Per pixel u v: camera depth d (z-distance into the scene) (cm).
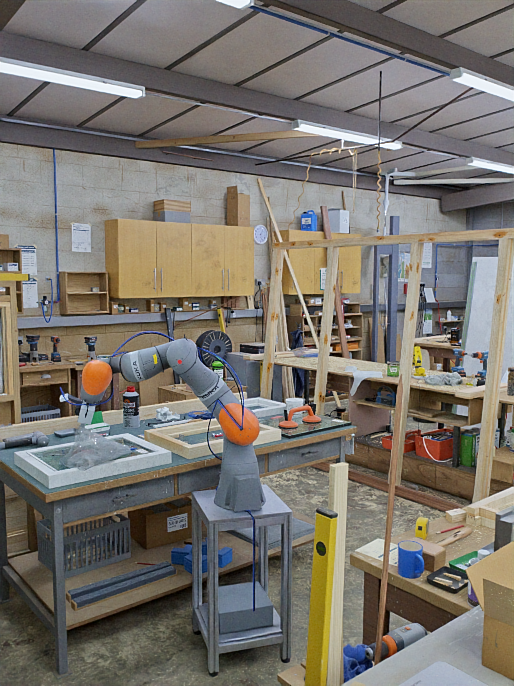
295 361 649.1
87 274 676.9
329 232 850.1
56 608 272.3
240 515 273.7
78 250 668.6
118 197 692.7
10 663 284.3
